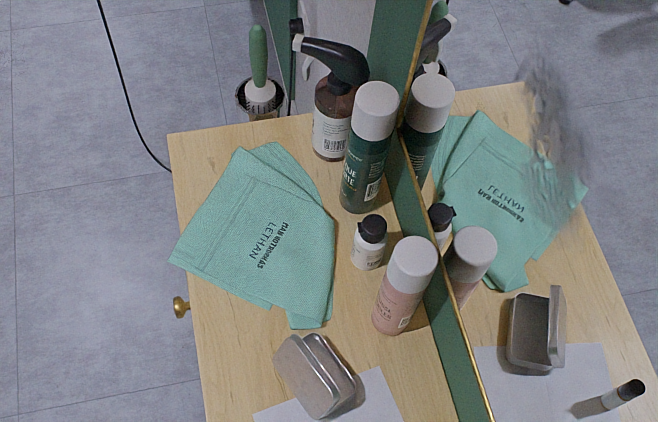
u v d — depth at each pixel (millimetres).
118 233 1833
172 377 1664
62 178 1903
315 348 871
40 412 1612
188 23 2181
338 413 835
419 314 899
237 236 934
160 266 1795
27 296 1742
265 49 972
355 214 963
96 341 1696
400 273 717
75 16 2174
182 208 955
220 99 2050
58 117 1995
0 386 1636
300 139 1017
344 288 911
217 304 893
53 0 2200
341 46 827
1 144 1945
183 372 1670
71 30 2147
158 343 1701
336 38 1268
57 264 1785
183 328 1721
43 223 1837
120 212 1863
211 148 1003
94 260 1795
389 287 763
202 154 997
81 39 2132
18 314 1719
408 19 773
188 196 964
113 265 1791
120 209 1867
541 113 467
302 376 805
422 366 867
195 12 2204
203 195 966
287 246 924
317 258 918
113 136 1974
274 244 927
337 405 817
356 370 861
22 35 2129
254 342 872
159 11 2199
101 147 1955
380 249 869
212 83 2076
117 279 1773
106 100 2030
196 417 1623
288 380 826
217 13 2206
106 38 2138
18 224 1833
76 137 1966
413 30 762
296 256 917
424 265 713
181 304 967
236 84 2079
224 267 912
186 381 1661
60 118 1994
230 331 877
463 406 815
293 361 811
